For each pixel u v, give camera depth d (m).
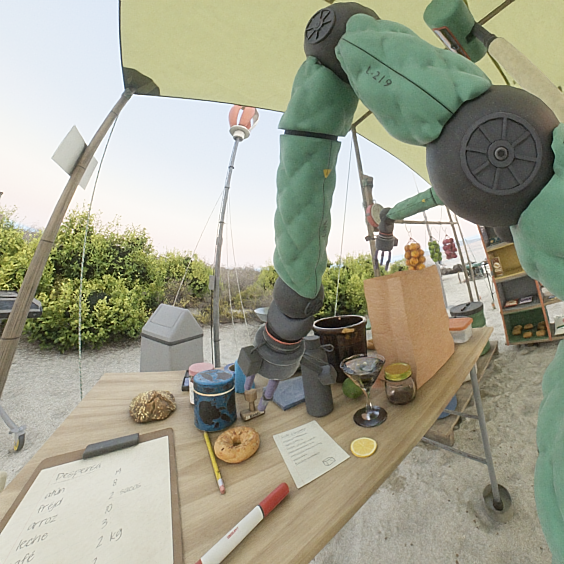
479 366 0.886
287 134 0.214
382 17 0.877
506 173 0.083
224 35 0.700
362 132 2.074
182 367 0.705
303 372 0.322
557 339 0.832
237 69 0.903
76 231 1.852
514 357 0.904
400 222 1.638
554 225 0.065
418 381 0.330
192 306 3.797
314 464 0.127
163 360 0.645
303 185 0.204
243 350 0.185
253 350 0.187
